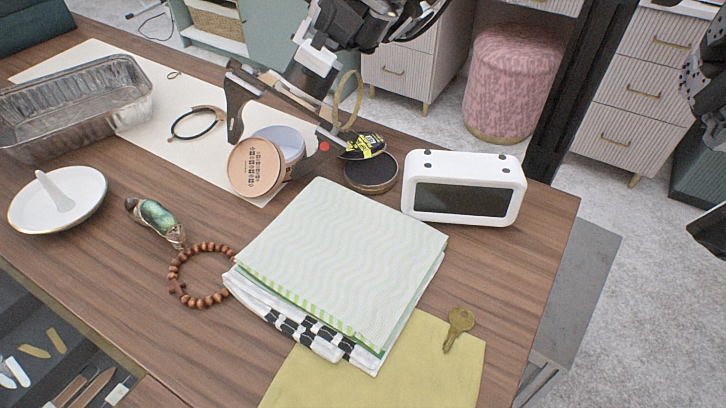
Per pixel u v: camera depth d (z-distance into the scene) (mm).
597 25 556
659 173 1818
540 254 465
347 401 363
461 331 402
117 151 585
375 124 622
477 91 1817
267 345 398
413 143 593
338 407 360
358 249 443
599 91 1512
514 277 446
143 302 429
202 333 406
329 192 499
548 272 450
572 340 836
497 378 376
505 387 371
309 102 487
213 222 499
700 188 1568
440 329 406
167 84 696
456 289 437
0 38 741
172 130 604
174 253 469
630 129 1543
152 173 555
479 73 1763
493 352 392
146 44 789
